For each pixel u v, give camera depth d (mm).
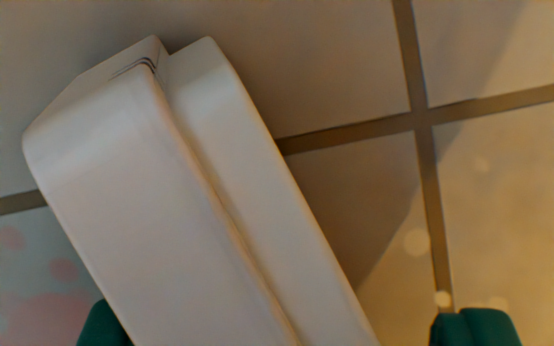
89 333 116
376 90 160
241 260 94
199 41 144
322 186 164
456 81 159
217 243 94
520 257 167
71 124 93
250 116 95
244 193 97
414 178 163
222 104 95
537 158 162
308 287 100
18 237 167
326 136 162
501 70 158
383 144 162
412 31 157
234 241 94
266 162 96
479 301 169
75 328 171
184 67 117
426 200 164
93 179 92
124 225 93
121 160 92
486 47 157
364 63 159
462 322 115
